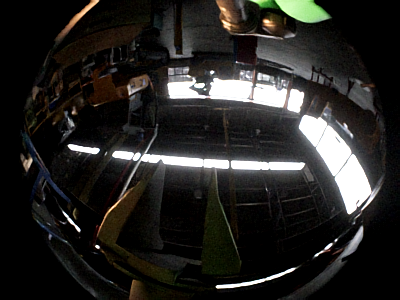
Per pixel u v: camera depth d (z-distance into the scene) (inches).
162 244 4.24
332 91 68.32
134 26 14.97
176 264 2.02
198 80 333.65
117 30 12.88
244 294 56.52
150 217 3.21
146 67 135.63
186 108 663.21
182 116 699.96
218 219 2.33
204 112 671.54
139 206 2.64
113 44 21.83
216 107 608.31
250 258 22.53
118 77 103.34
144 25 16.58
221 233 2.06
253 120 669.49
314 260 55.24
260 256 22.36
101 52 35.36
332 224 19.88
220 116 678.81
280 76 446.15
